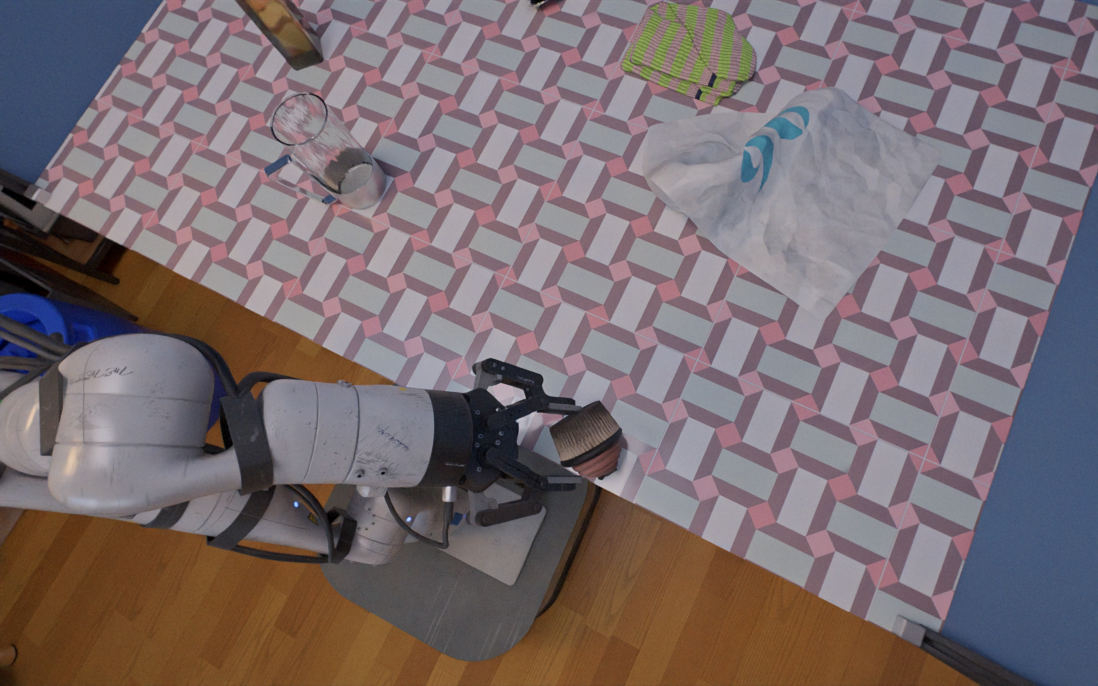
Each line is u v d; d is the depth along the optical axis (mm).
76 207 774
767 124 602
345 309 685
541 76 730
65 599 1429
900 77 667
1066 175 615
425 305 674
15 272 1472
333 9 801
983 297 596
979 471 557
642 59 695
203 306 1583
